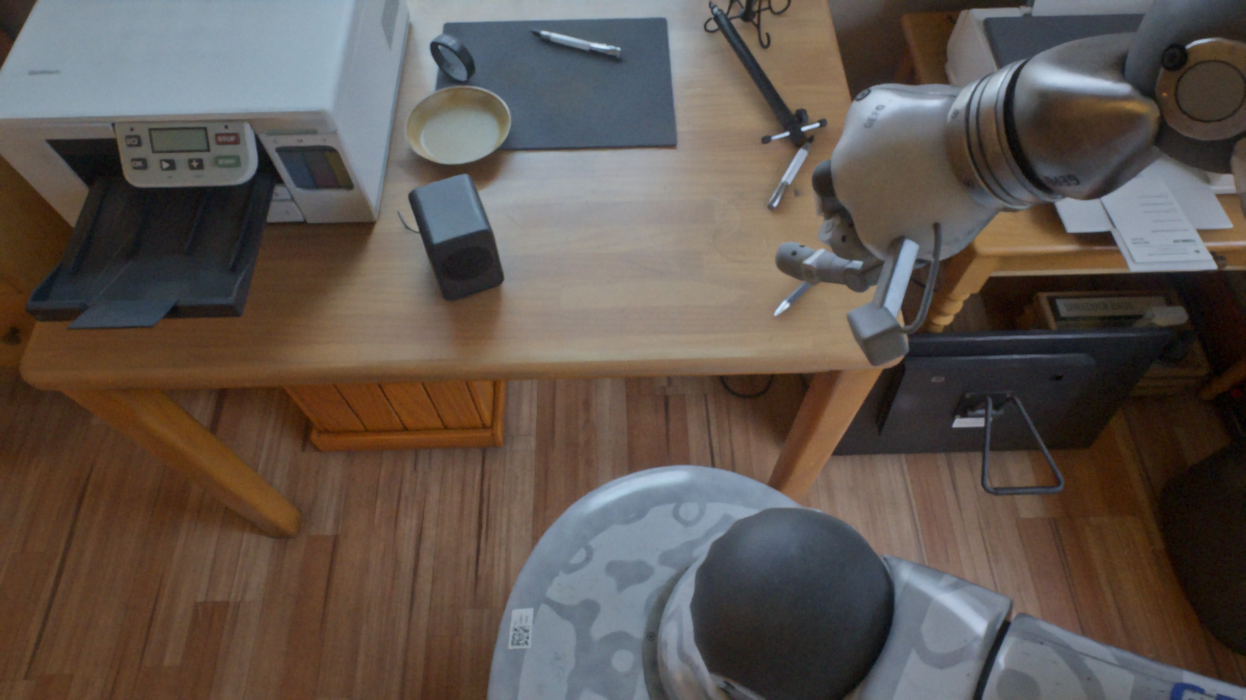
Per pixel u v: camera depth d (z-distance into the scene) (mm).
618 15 1258
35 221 1471
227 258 915
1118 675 332
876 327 345
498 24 1243
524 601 610
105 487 1649
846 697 383
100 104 889
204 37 943
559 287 1000
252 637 1499
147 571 1562
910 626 388
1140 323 1576
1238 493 1376
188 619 1516
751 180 1086
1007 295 1870
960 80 1281
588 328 970
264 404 1742
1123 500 1620
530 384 1762
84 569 1565
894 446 1644
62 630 1508
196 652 1486
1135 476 1645
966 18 1253
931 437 1623
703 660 424
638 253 1026
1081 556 1564
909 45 1389
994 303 1859
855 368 970
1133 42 268
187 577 1556
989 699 340
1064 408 1502
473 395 1505
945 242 367
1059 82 281
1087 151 278
